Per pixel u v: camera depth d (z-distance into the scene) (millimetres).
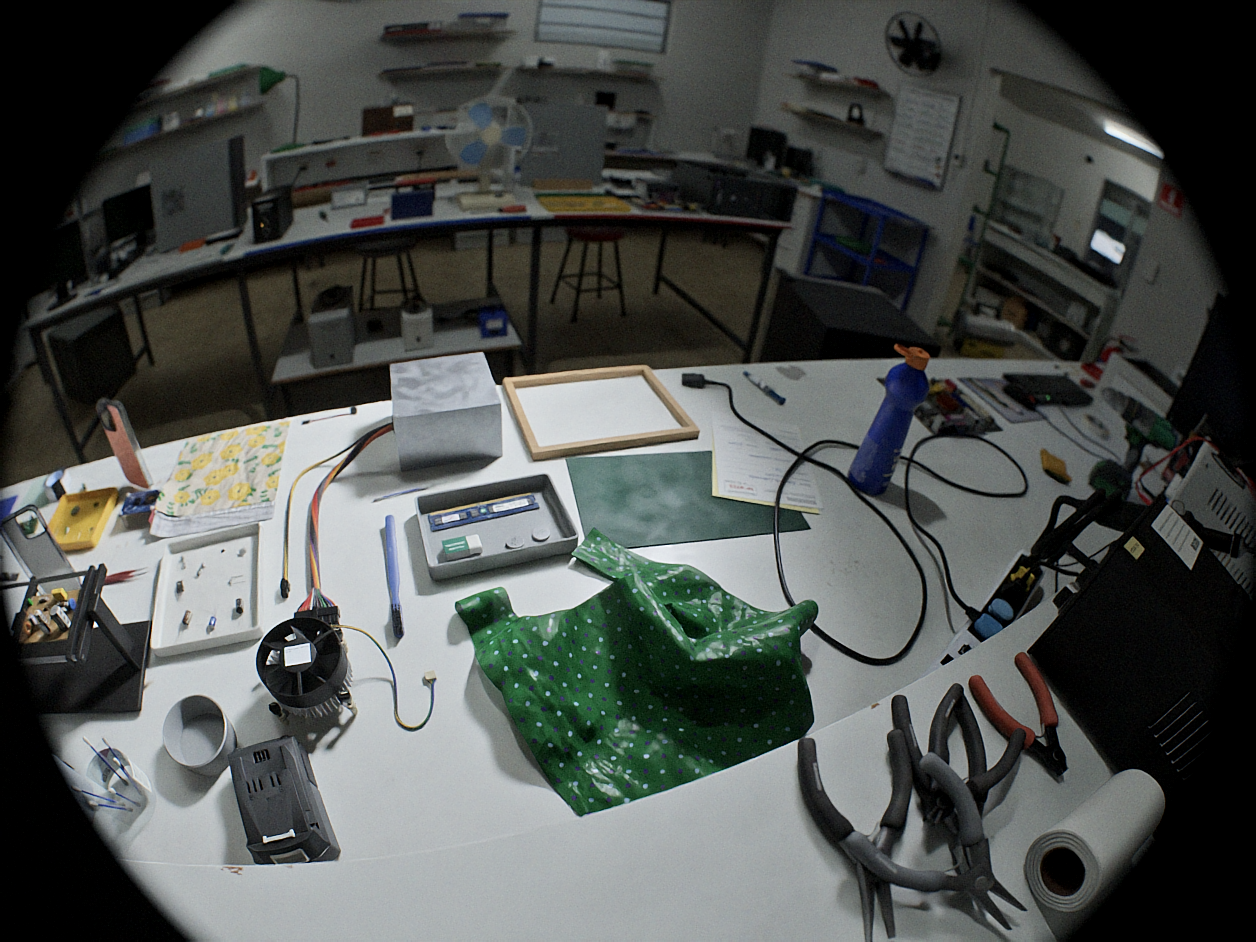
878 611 616
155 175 1290
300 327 2160
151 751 350
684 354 2804
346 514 640
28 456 1615
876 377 1108
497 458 756
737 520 710
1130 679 284
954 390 1127
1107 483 878
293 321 2451
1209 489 457
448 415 686
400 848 360
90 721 341
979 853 236
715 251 4467
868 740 332
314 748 411
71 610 336
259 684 445
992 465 908
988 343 3411
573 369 2557
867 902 235
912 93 2801
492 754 444
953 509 786
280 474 679
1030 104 4450
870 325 1643
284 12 2384
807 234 3600
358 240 1641
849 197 3421
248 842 295
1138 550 295
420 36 2989
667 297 3420
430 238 4124
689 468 782
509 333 2214
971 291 4658
